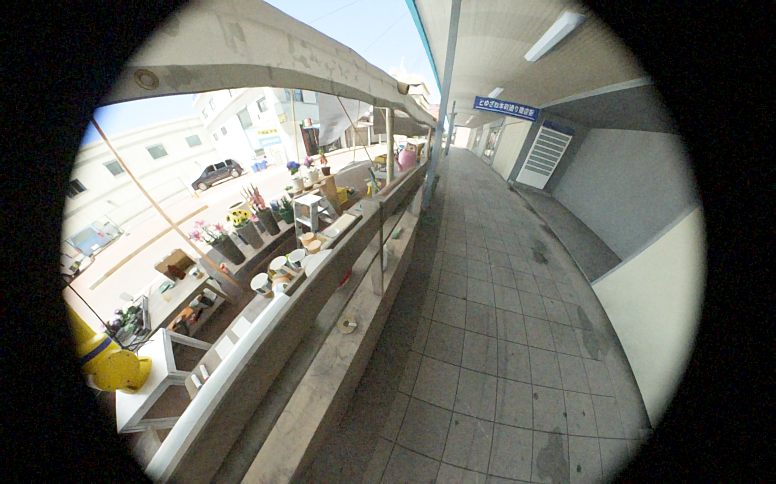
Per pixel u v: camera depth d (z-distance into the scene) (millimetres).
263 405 132
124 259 1609
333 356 420
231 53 83
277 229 1647
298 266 623
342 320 506
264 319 162
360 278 300
